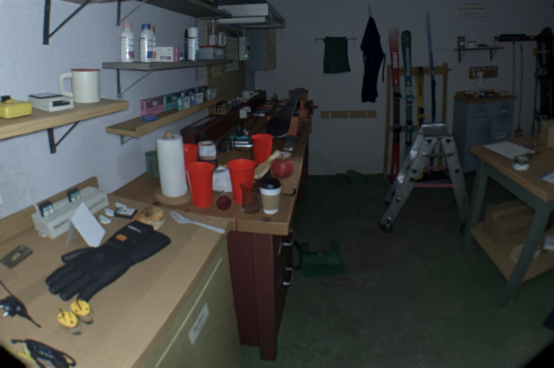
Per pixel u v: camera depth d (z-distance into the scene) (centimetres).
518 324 50.4
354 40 308.8
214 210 81.5
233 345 60.4
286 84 318.3
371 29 298.9
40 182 55.8
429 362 54.8
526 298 66.3
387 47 303.8
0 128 33.4
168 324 31.5
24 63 56.6
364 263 147.4
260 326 75.0
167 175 85.6
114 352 19.9
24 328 14.4
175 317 34.2
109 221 60.4
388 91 297.3
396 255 150.0
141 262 46.6
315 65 314.6
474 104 248.5
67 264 35.7
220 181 94.4
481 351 46.5
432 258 137.6
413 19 300.5
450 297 96.6
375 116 300.3
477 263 117.4
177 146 88.0
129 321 28.5
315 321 100.3
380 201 232.4
